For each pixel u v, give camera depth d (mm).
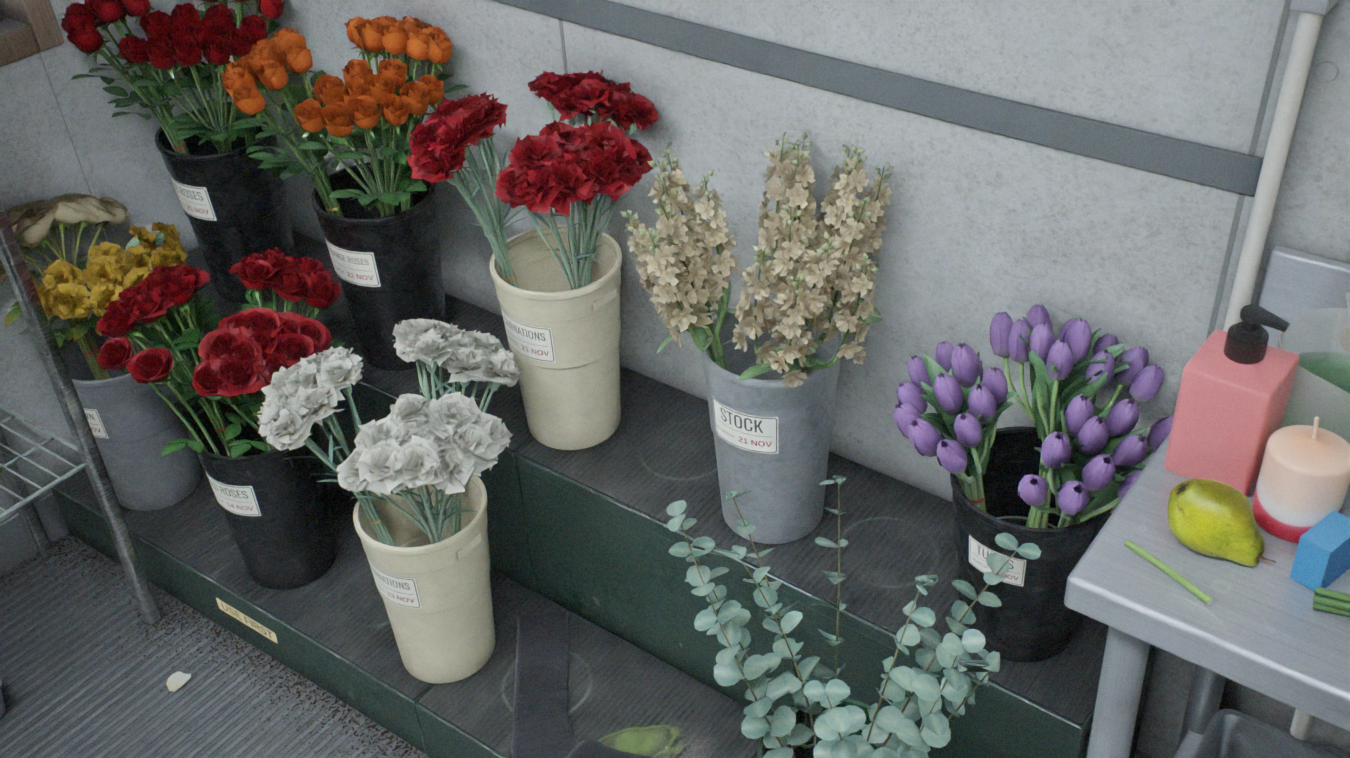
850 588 1924
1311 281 1548
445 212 2454
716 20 1876
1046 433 1761
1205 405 1327
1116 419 1580
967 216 1792
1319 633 1222
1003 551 1686
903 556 1970
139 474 2512
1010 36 1632
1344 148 1478
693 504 2074
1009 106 1670
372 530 2144
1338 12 1416
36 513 2622
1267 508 1306
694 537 2021
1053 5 1583
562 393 2109
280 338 2066
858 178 1765
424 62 2283
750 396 1820
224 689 2392
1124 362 1686
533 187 1799
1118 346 1724
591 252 1970
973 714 1843
